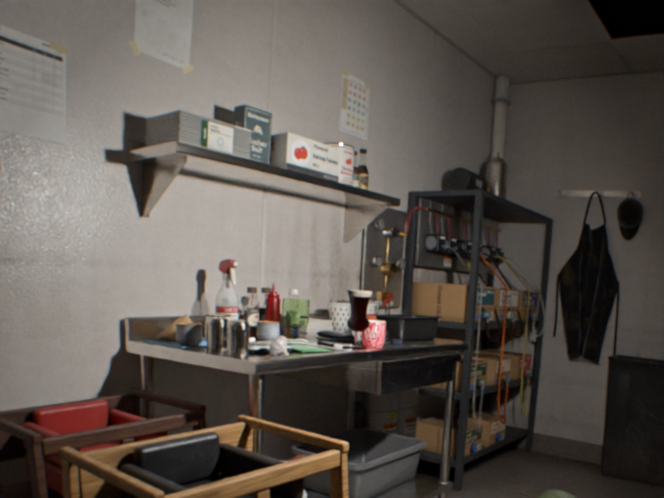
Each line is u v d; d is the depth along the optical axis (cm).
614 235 367.8
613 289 370.5
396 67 286.9
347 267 282.9
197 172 195.2
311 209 254.8
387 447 279.8
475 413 377.4
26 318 159.2
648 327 365.4
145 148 171.1
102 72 164.2
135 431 147.1
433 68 314.5
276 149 207.1
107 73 165.6
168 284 199.9
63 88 155.3
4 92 142.9
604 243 366.6
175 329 185.5
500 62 348.9
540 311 393.1
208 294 215.8
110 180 173.8
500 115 373.4
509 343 417.4
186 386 214.1
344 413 299.8
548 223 380.9
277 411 258.2
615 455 361.4
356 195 238.4
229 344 165.1
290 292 218.9
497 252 387.3
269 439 256.6
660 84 337.4
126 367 191.0
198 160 174.7
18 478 163.9
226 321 173.5
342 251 277.7
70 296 169.8
